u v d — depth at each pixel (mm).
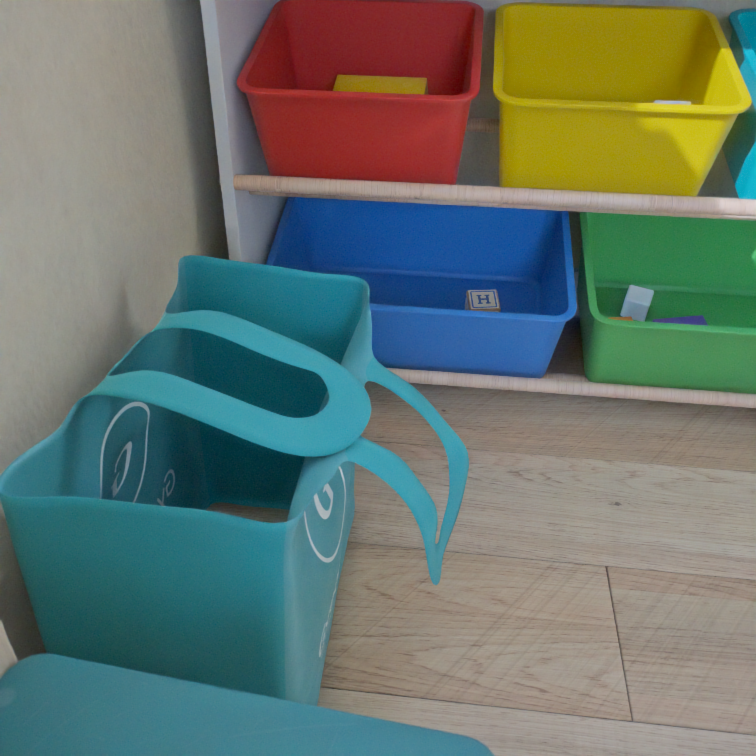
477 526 862
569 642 734
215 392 532
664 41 935
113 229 693
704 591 788
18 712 389
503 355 974
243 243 917
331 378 586
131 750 373
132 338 751
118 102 684
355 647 727
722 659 720
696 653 725
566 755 641
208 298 738
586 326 1002
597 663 715
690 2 999
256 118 831
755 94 817
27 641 596
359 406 570
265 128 836
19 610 581
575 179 843
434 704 678
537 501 898
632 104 760
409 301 1124
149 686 402
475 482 924
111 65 666
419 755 372
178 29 811
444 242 1124
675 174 823
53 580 477
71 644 514
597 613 763
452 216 1093
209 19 766
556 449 978
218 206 988
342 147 843
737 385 970
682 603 775
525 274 1146
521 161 832
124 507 446
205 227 944
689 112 755
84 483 561
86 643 513
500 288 1140
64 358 622
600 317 904
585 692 690
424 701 681
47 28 562
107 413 600
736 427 1020
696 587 792
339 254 1160
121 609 489
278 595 465
